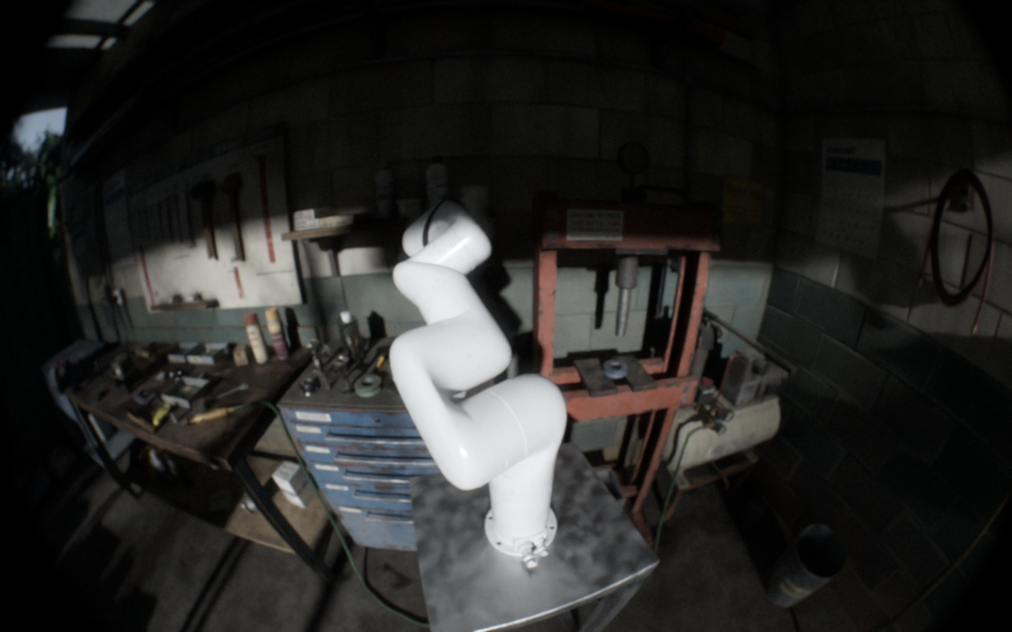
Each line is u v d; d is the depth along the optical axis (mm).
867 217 696
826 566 581
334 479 835
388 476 842
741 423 1112
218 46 538
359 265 1094
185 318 1040
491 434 296
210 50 522
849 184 755
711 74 957
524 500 368
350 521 924
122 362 594
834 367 903
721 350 1429
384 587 913
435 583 349
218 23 544
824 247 952
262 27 566
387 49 830
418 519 464
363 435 777
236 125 815
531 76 931
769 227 1226
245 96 762
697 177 1111
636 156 772
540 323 863
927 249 414
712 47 832
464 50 852
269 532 870
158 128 692
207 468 1062
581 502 507
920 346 471
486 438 292
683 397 975
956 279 308
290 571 850
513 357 1293
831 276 926
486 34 855
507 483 364
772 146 1081
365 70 848
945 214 325
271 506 680
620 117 1006
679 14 715
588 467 590
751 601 691
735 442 1098
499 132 991
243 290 1016
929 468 316
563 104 980
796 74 850
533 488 362
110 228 751
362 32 789
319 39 766
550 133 1009
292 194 962
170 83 521
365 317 1163
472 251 501
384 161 976
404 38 823
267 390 836
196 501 838
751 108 1013
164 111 672
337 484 844
